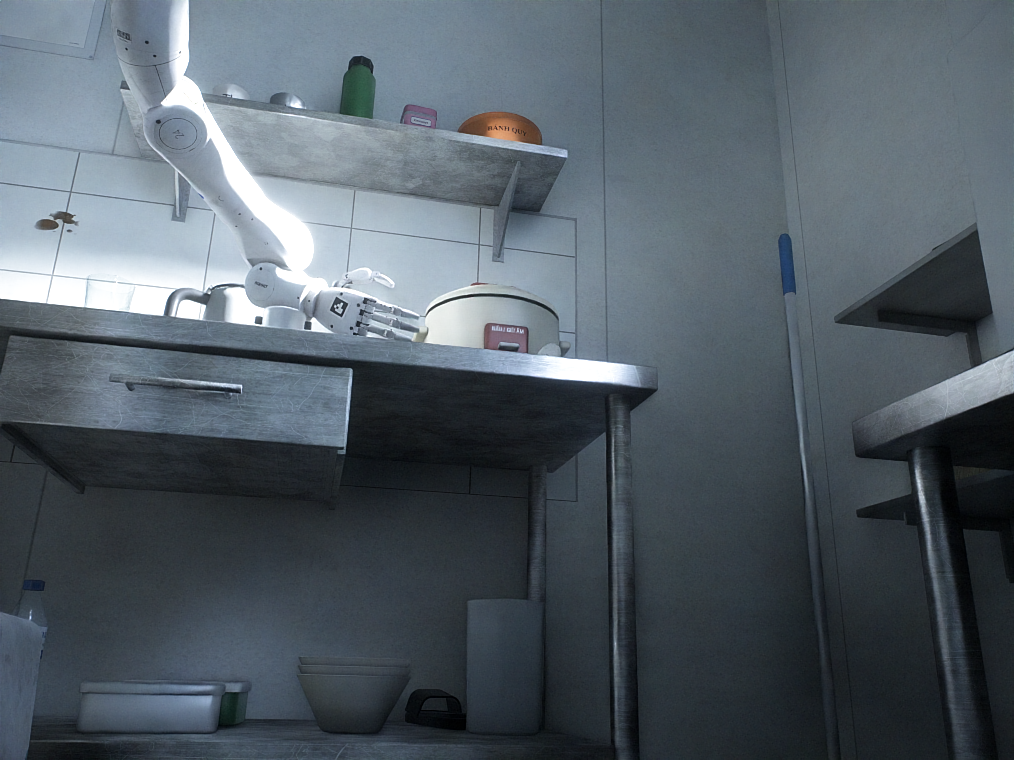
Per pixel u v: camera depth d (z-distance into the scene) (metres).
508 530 1.798
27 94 1.875
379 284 1.912
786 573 1.907
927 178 1.703
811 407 2.034
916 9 1.788
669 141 2.226
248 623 1.628
